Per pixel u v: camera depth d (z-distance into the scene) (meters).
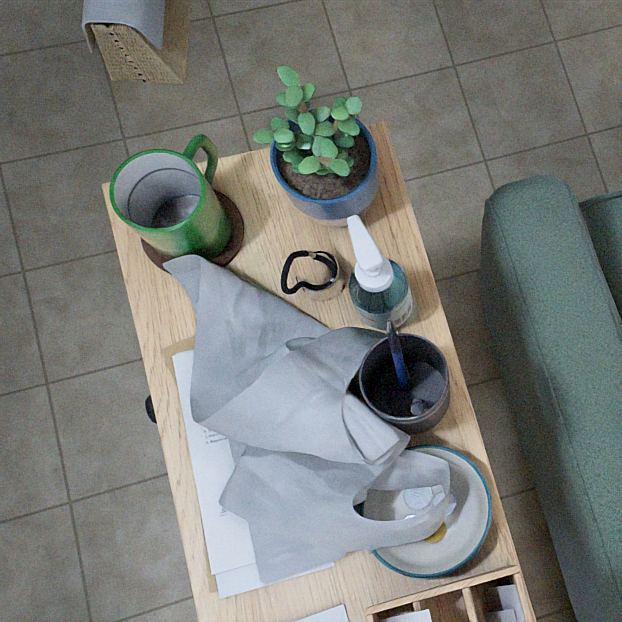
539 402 1.124
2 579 1.544
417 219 1.759
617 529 1.041
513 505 1.630
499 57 1.861
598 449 1.062
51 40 1.798
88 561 1.559
